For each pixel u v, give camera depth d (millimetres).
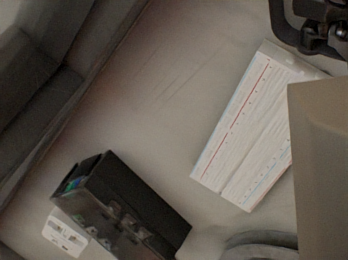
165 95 433
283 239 493
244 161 424
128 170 540
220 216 522
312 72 338
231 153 426
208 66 386
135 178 542
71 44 343
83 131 536
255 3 328
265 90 360
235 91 374
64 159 599
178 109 437
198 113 429
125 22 323
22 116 347
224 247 561
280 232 488
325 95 98
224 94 398
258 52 339
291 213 462
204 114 426
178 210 554
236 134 405
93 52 347
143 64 419
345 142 80
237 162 429
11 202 776
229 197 470
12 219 826
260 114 379
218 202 506
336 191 86
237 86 386
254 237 515
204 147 456
